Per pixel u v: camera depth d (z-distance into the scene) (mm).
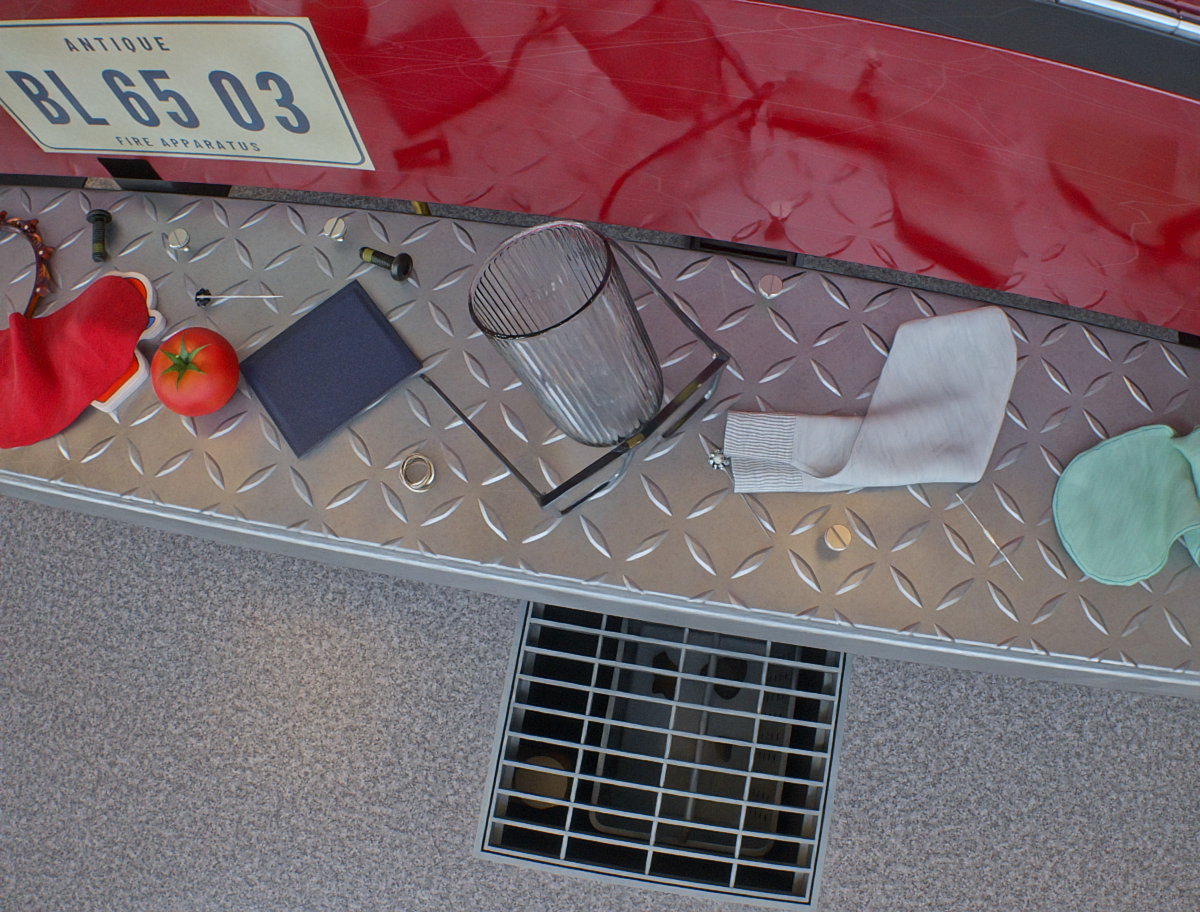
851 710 994
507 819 967
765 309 560
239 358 554
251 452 536
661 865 1100
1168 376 548
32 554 1048
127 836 950
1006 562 514
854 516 522
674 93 431
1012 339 551
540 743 1369
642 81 426
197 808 962
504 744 987
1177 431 537
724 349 553
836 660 1029
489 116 473
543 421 540
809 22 366
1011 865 939
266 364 544
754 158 472
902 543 518
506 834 1138
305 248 577
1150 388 545
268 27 416
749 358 551
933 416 529
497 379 548
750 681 1380
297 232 580
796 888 968
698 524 522
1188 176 400
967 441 529
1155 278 495
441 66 435
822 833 955
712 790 1334
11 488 567
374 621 1025
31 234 578
